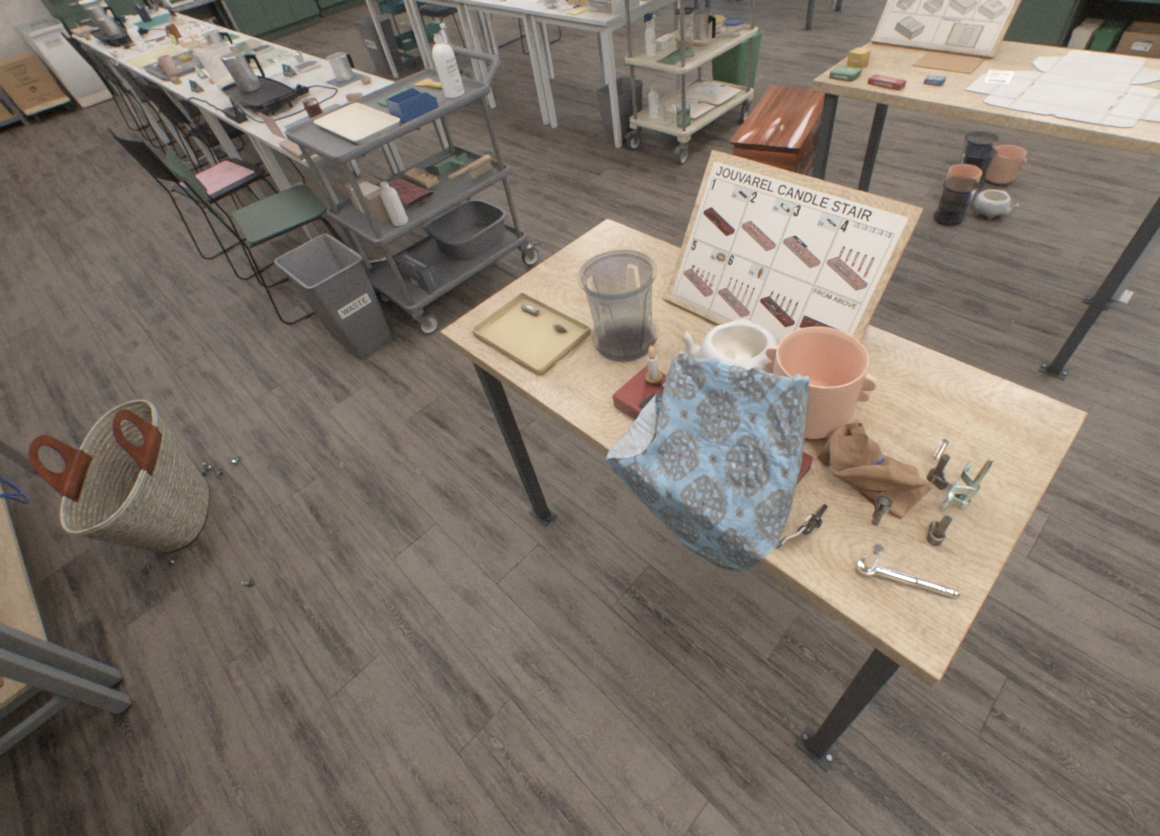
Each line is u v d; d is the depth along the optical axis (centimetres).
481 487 211.9
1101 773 135.2
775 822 136.6
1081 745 139.1
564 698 160.4
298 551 203.2
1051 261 255.6
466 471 217.7
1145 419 196.6
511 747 154.0
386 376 259.1
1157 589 160.3
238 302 314.3
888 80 194.4
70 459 192.4
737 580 176.7
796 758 144.5
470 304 287.2
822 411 95.3
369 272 280.9
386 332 271.0
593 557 187.8
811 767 142.9
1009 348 225.1
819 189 107.9
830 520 92.7
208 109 306.3
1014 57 198.9
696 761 146.7
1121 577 163.6
